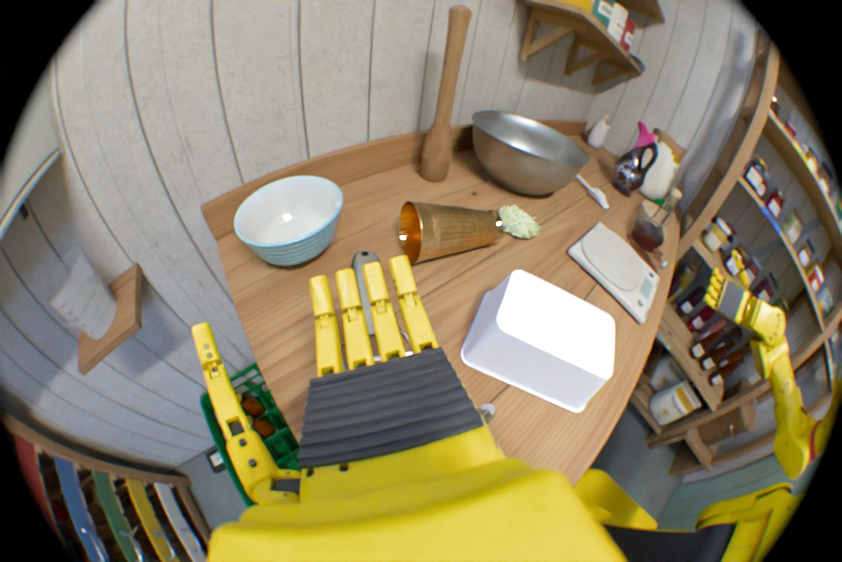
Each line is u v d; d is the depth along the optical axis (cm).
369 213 43.2
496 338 25.7
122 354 32.6
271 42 21.8
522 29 40.9
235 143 30.1
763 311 22.3
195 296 41.8
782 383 14.5
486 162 48.0
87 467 19.6
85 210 15.6
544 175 42.7
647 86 60.1
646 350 33.0
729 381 71.0
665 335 81.0
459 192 49.6
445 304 34.3
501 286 30.6
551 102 70.5
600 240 43.6
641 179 56.5
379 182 49.0
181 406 56.0
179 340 44.2
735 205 51.0
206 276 41.3
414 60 37.3
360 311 18.3
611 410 27.3
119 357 32.1
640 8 32.0
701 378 68.8
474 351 28.5
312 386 12.7
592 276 40.8
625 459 94.0
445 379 11.9
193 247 35.8
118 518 19.0
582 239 43.5
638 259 42.6
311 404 11.4
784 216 27.2
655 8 25.5
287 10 19.0
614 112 80.4
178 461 69.6
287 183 35.6
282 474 8.6
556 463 23.5
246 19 16.7
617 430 103.7
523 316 25.9
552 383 26.1
